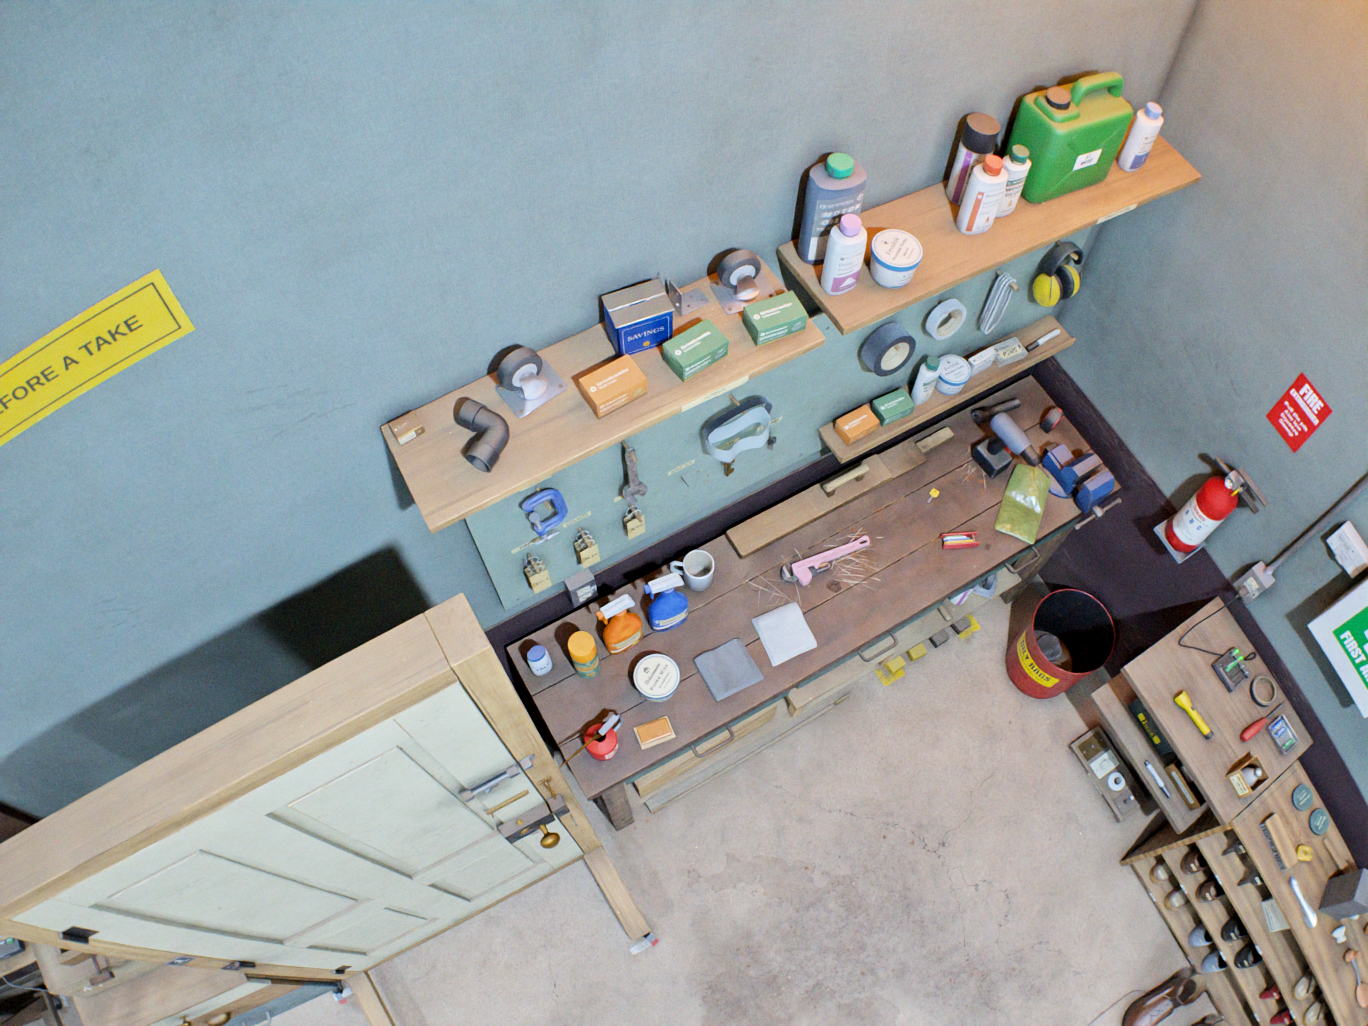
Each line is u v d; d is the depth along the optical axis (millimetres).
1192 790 2752
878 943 3052
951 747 3332
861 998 2976
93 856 1136
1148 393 2519
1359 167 1495
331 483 1634
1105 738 3307
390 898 2183
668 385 1610
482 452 1502
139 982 2108
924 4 1359
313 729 1222
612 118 1279
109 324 1084
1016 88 1668
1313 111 1533
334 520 1728
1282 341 1966
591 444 1563
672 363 1601
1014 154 1642
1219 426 2309
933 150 1721
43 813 1977
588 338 1650
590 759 2434
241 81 921
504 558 2166
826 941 3058
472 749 1582
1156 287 2290
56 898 1173
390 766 1464
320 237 1183
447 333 1482
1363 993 2120
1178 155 1900
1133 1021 2835
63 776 1901
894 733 3355
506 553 2152
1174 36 1738
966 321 2390
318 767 1299
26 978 2820
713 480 2401
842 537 2694
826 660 2545
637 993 2986
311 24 911
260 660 1990
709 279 1706
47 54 727
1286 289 1878
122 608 1570
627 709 2490
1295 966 2420
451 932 3060
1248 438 2224
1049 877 3132
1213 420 2321
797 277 1728
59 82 767
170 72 854
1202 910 2744
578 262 1505
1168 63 1824
